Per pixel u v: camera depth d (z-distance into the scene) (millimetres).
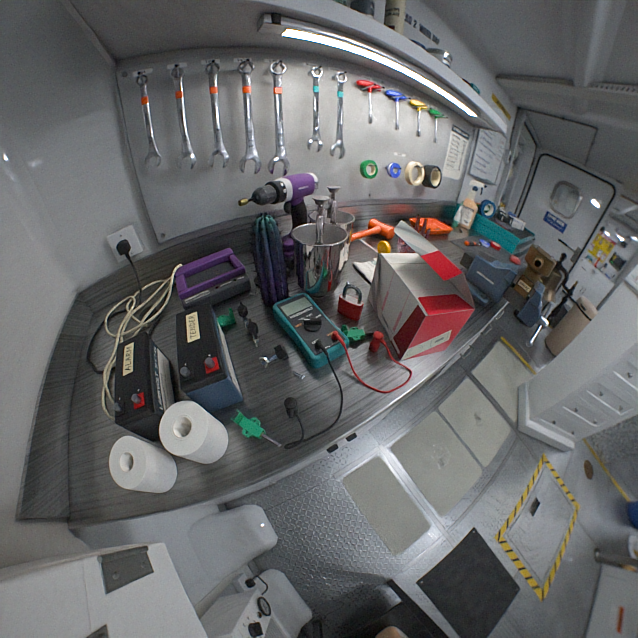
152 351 282
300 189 433
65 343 281
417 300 305
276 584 491
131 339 268
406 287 329
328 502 835
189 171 380
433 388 1273
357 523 754
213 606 189
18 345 140
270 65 238
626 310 329
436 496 809
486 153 788
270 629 163
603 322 484
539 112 443
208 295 427
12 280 133
